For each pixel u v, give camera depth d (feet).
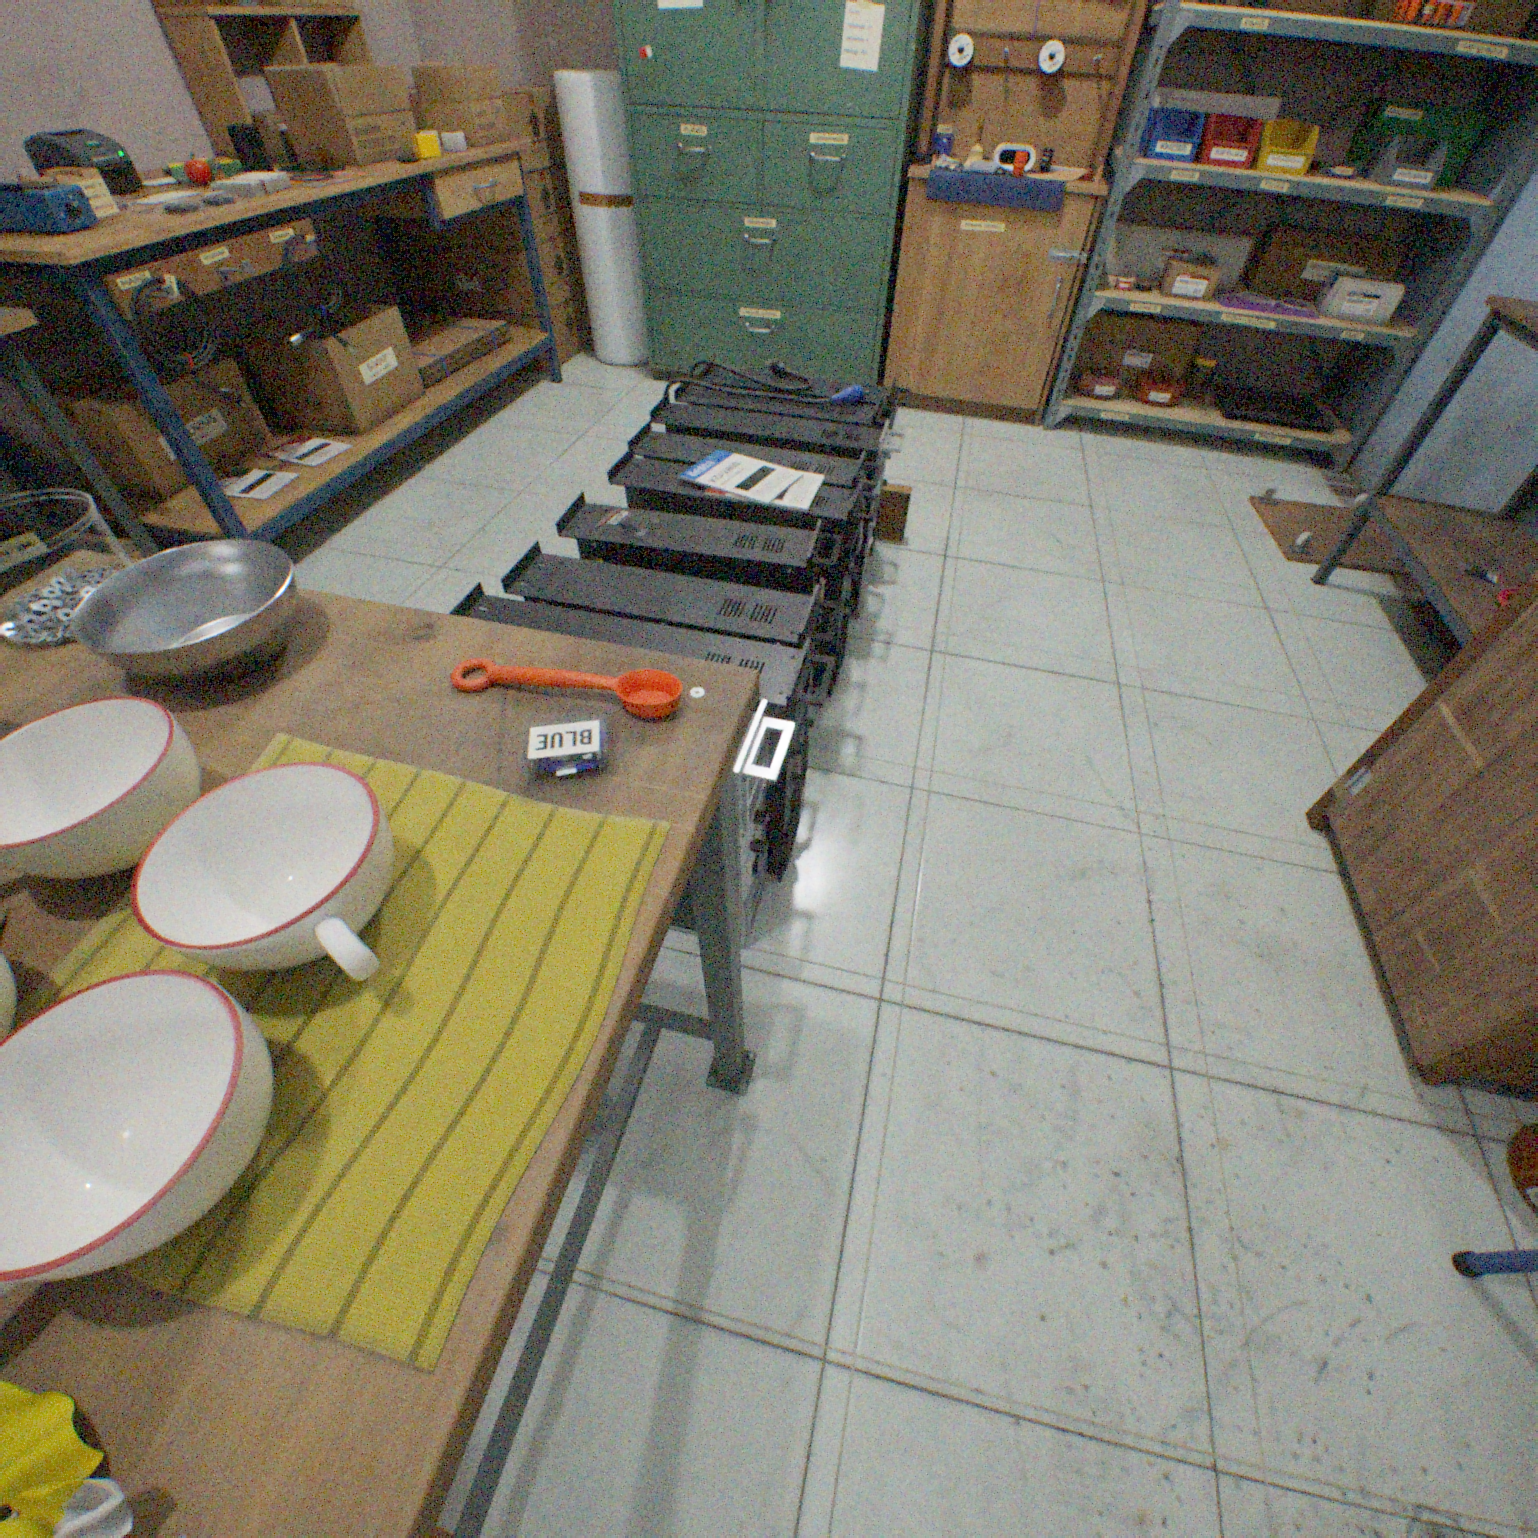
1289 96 7.532
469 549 6.925
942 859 4.544
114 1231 0.678
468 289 9.641
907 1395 2.737
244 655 1.469
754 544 4.459
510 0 8.529
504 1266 0.835
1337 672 6.028
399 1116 0.943
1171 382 9.082
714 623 3.619
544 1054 1.006
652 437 5.206
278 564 1.640
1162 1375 2.789
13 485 5.934
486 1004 1.055
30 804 1.168
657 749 1.434
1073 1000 3.909
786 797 3.762
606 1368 2.768
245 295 7.620
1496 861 3.259
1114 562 7.142
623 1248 3.054
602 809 1.323
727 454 4.907
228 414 6.511
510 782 1.362
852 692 5.631
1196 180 7.197
